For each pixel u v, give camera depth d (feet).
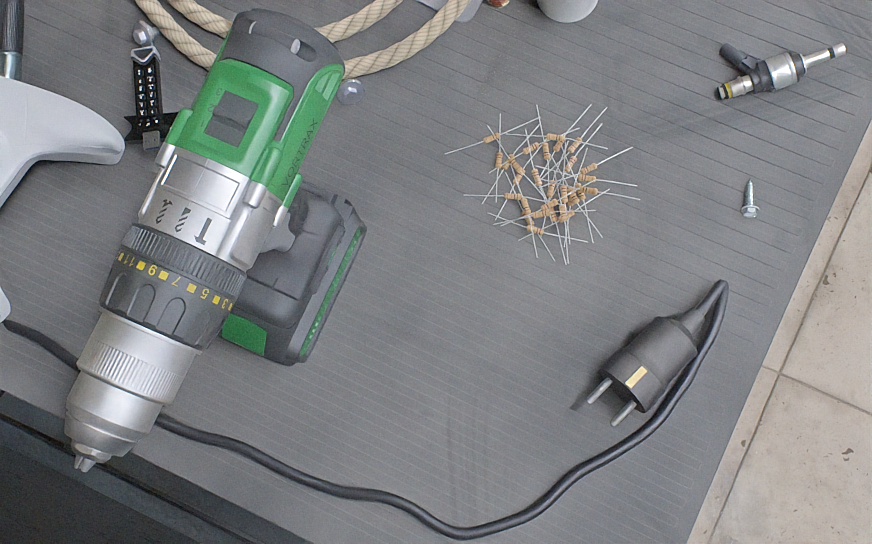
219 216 1.576
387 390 2.242
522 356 2.233
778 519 4.908
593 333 2.231
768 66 2.241
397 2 2.360
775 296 2.221
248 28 1.637
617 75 2.327
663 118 2.303
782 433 4.973
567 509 2.174
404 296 2.276
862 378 4.992
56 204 2.365
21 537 2.559
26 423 3.607
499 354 2.239
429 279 2.278
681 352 2.118
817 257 5.104
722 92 2.276
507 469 2.196
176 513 3.469
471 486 2.193
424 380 2.239
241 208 1.596
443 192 2.310
